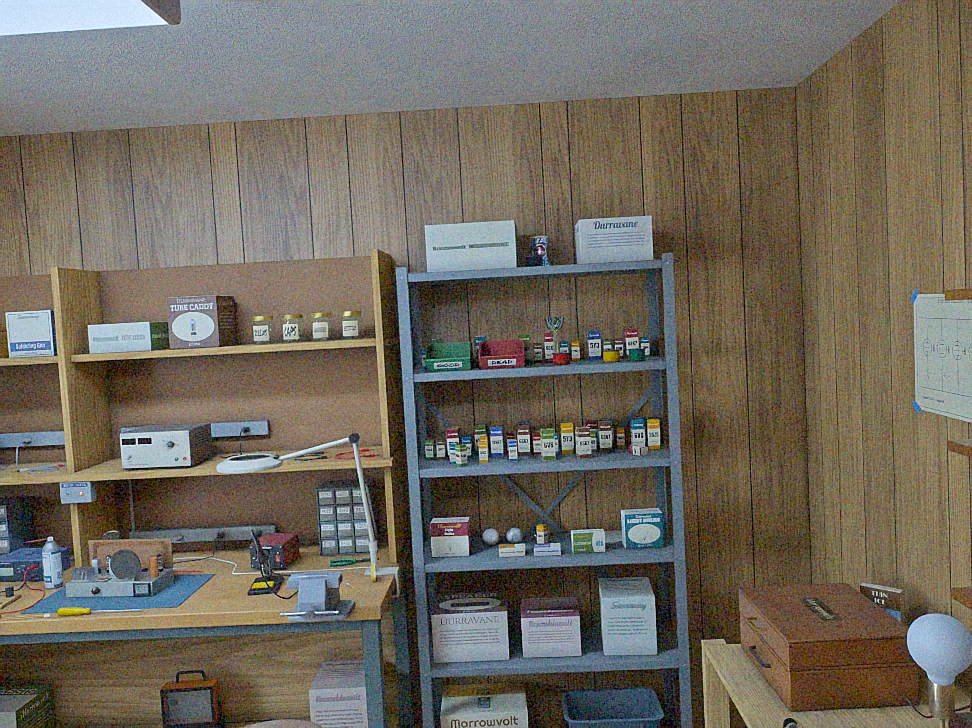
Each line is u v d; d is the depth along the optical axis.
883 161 2.349
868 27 2.400
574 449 3.037
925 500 2.207
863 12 2.273
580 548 2.845
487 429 3.130
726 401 3.095
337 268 3.086
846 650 1.950
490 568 2.804
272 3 1.985
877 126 2.375
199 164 3.108
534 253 2.887
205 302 2.907
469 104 3.030
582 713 3.099
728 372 3.089
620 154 3.056
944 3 1.985
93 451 3.005
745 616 2.275
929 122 2.084
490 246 2.795
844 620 2.052
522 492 3.120
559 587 3.156
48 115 2.870
